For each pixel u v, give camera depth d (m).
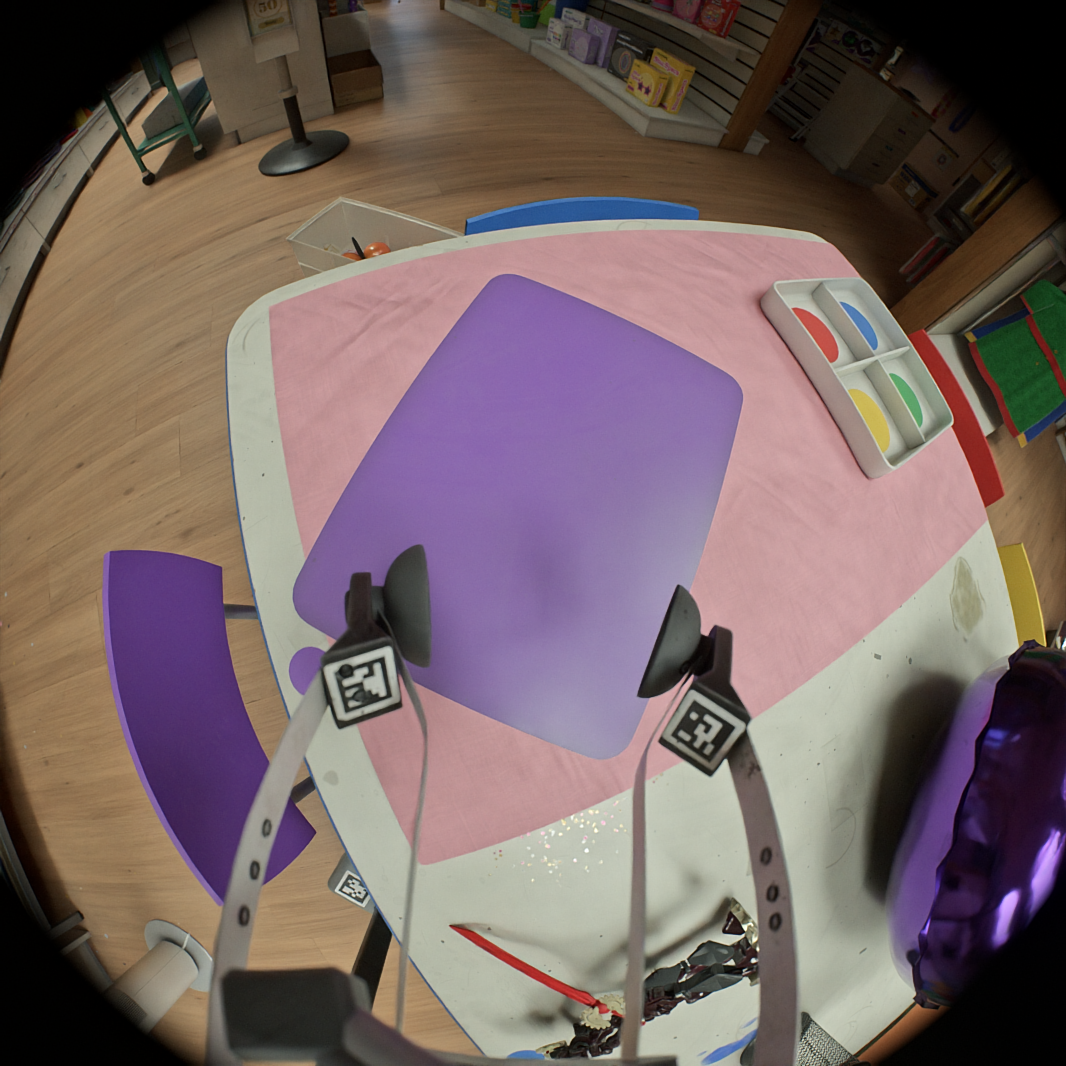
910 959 0.122
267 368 0.269
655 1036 0.181
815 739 0.255
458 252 0.313
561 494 0.269
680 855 0.226
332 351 0.277
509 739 0.233
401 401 0.271
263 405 0.262
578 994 0.159
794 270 0.376
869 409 0.330
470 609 0.246
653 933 0.209
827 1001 0.190
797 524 0.291
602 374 0.295
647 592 0.261
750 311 0.341
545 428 0.279
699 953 0.189
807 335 0.305
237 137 1.119
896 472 0.324
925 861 0.153
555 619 0.251
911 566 0.301
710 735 0.099
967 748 0.172
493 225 0.351
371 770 0.219
